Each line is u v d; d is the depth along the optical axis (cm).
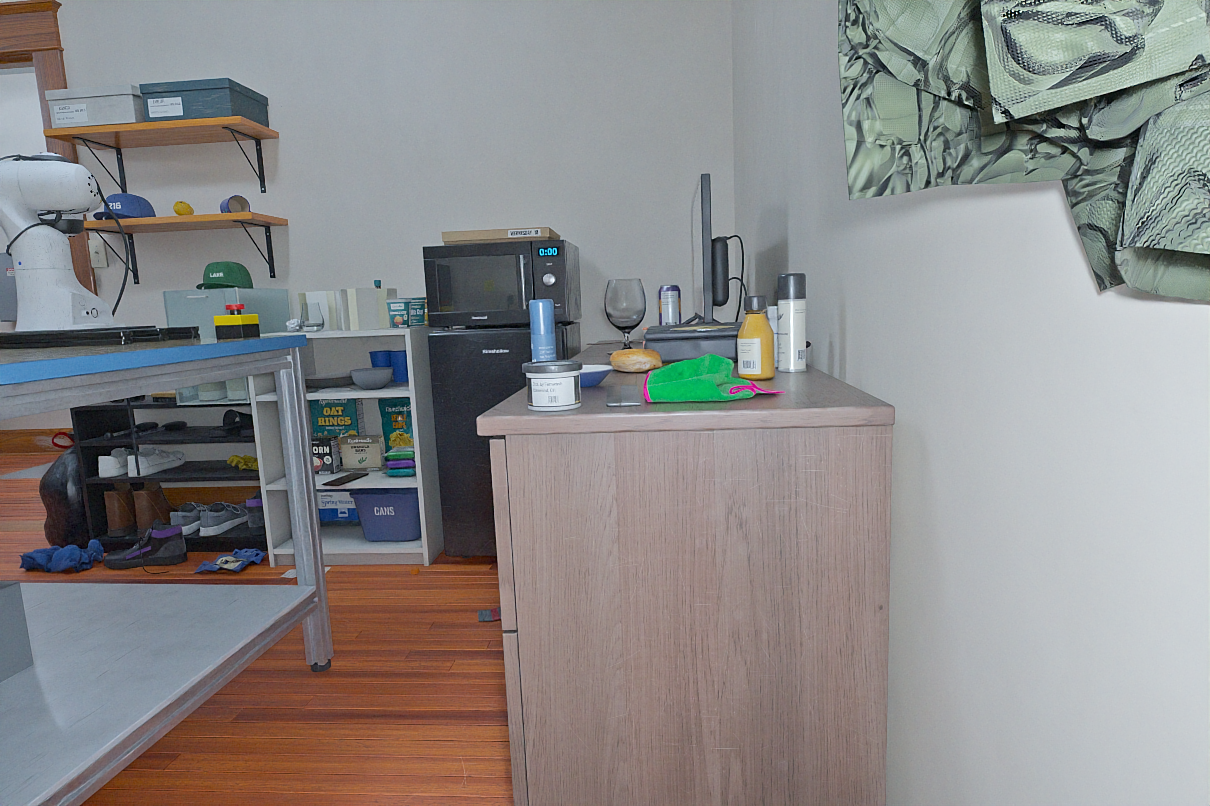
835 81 108.6
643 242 278.9
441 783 138.7
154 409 306.6
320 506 283.2
